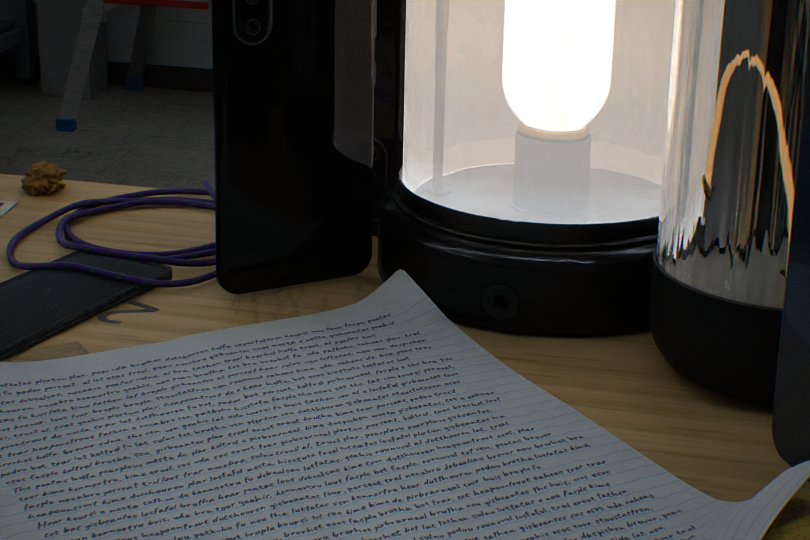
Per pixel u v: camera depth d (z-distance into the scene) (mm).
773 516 463
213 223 800
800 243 552
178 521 522
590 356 657
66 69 4285
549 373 640
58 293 685
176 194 841
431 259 682
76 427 584
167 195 839
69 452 566
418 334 669
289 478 550
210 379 624
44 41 4273
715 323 599
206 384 619
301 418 593
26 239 772
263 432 583
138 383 620
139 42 4342
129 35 4390
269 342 658
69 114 3987
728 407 615
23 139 3923
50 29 4260
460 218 678
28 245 764
